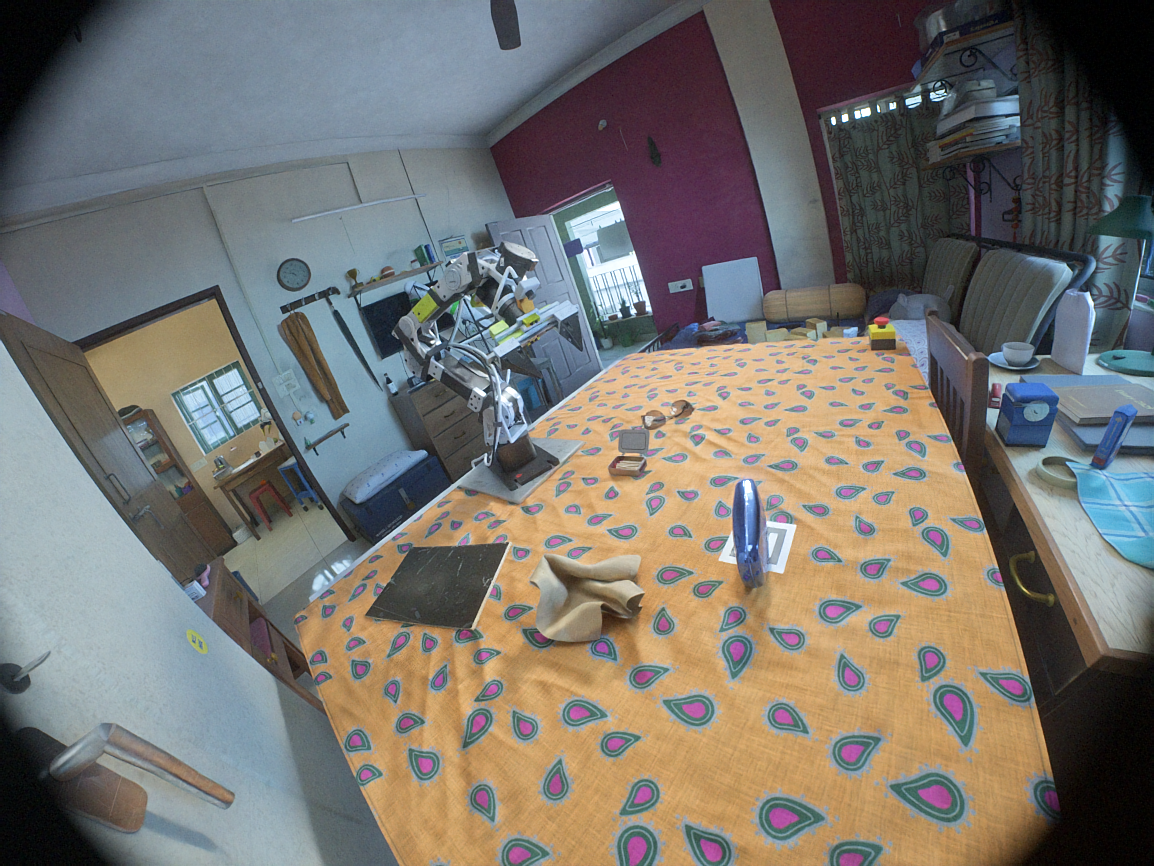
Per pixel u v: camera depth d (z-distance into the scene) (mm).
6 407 198
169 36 683
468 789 249
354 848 274
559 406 1164
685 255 2668
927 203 1440
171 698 226
